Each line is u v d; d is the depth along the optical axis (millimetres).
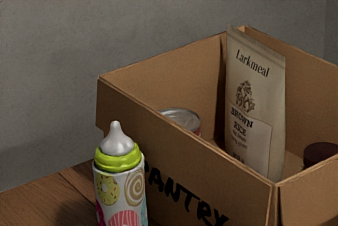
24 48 1839
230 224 1214
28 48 1845
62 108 1952
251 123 1433
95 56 1948
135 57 2011
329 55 2342
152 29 2008
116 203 1265
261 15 2181
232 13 2125
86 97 1977
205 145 1195
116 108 1354
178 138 1240
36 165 1972
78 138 2009
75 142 2009
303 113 1482
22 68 1855
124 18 1953
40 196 1458
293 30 2264
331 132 1440
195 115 1442
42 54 1869
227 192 1175
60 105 1946
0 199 1455
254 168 1461
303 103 1474
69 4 1859
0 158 1911
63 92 1937
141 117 1304
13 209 1428
